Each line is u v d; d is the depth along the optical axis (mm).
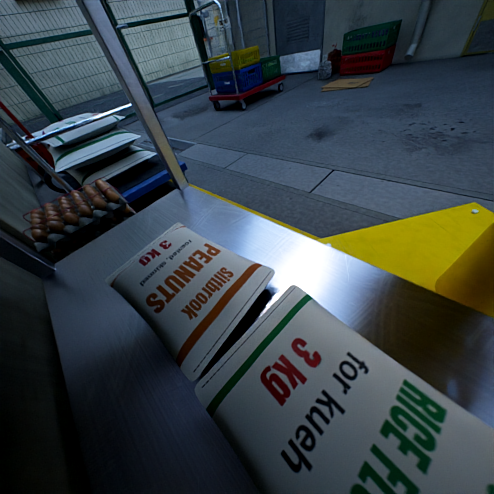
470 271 442
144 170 1189
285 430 197
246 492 217
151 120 567
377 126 1376
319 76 2702
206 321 309
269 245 459
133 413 286
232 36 3672
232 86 2335
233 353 284
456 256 611
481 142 1014
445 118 1265
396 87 1873
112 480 243
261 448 194
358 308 326
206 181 1303
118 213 765
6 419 303
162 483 234
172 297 331
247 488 219
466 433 176
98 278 493
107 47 447
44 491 274
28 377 383
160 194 1302
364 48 2345
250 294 343
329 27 2720
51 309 453
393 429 182
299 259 416
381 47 2227
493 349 259
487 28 1955
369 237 723
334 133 1433
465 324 283
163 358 331
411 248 659
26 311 518
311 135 1487
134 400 297
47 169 776
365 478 167
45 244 620
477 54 2106
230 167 1379
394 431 181
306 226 843
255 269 367
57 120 2632
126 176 1179
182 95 3608
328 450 181
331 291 355
